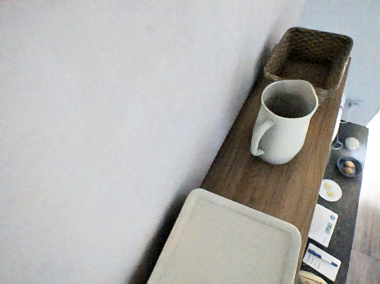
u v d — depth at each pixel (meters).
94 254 0.232
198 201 0.379
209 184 0.505
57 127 0.147
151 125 0.247
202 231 0.350
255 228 0.342
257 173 0.504
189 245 0.341
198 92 0.329
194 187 0.473
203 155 0.454
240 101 0.583
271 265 0.311
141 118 0.226
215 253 0.330
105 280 0.270
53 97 0.138
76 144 0.165
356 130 1.456
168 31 0.218
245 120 0.594
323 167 0.489
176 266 0.327
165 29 0.213
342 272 1.038
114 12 0.156
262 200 0.468
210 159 0.511
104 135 0.188
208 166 0.516
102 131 0.185
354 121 1.480
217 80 0.382
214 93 0.390
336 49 0.614
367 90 1.267
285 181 0.484
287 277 0.298
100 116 0.177
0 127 0.117
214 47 0.326
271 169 0.504
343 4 1.005
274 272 0.306
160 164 0.298
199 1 0.249
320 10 1.071
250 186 0.489
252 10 0.423
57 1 0.121
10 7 0.104
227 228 0.348
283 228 0.333
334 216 1.164
